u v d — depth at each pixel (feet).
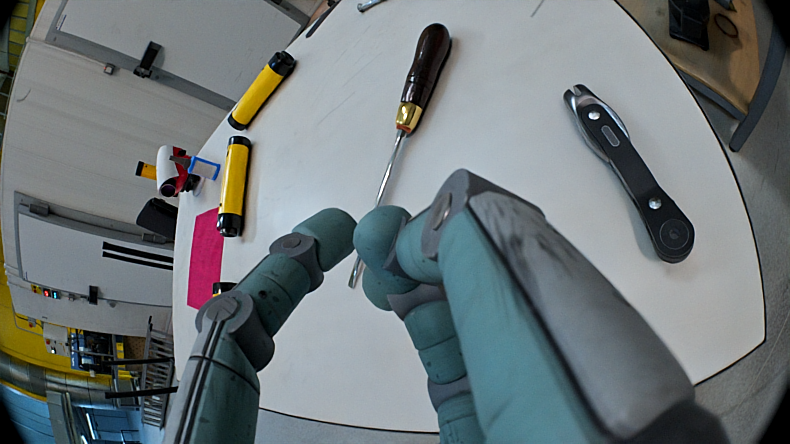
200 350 0.184
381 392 0.748
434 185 0.790
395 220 0.280
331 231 0.342
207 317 0.214
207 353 0.181
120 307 8.017
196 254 1.833
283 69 1.431
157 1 4.254
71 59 3.599
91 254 6.127
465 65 0.806
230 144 1.468
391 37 1.040
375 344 0.795
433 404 0.253
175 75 5.639
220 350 0.187
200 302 1.649
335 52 1.258
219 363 0.177
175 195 1.978
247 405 0.168
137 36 4.435
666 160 0.449
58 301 5.877
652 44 0.473
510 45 0.726
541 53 0.665
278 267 0.281
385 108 0.967
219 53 6.044
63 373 11.749
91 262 6.214
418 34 0.954
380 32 1.090
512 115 0.690
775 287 0.969
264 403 1.061
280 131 1.388
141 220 3.066
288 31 6.767
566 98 0.567
